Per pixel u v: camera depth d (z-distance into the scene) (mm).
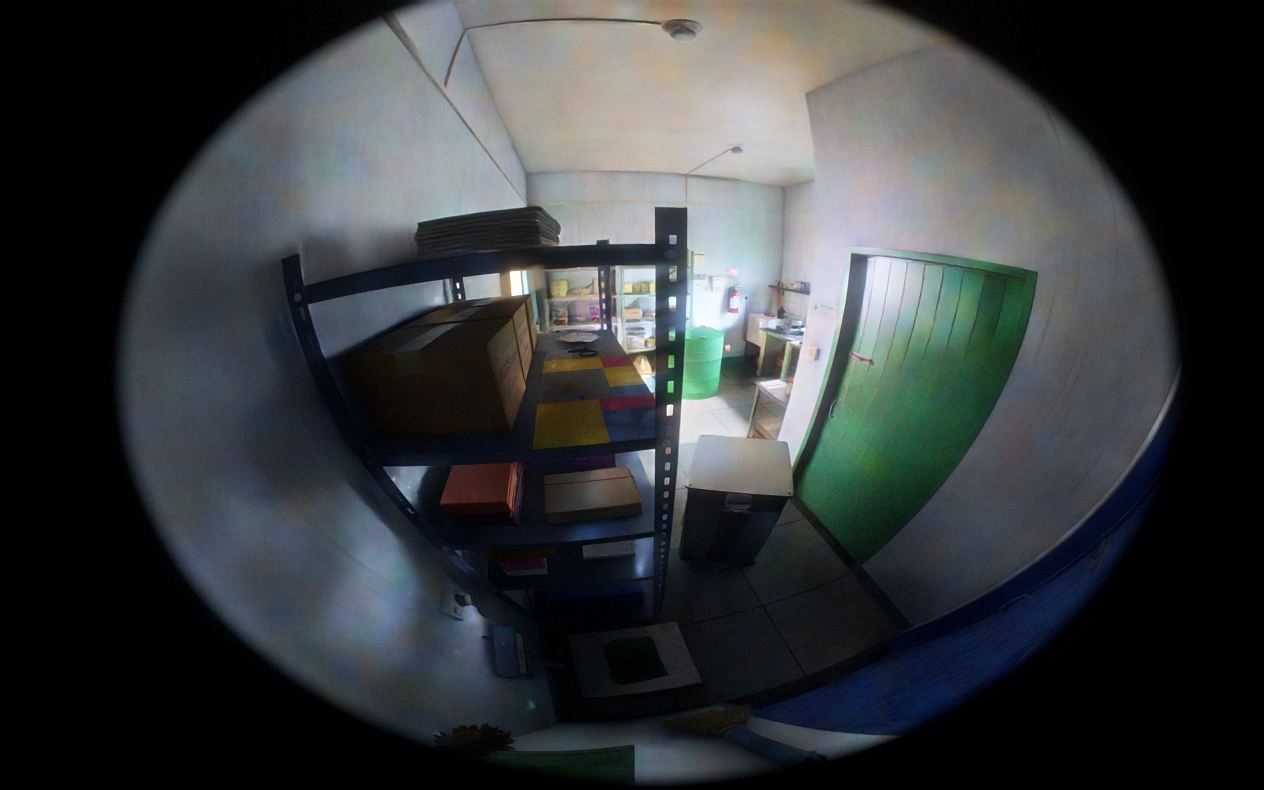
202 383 142
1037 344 564
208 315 147
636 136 2068
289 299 283
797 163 2523
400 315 697
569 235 3572
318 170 266
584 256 372
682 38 559
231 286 178
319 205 313
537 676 670
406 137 503
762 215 3882
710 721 266
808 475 1992
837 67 654
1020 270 561
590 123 1727
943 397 1027
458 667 353
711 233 3901
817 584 1331
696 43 648
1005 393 703
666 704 641
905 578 985
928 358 1089
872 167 977
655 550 734
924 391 1124
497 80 885
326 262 382
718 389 4007
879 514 1340
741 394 3858
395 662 213
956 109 407
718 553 1316
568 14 375
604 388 719
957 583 690
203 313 138
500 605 807
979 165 508
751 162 2704
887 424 1345
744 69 867
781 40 523
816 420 1824
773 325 4211
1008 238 561
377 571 360
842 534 1602
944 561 812
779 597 1285
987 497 719
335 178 323
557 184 3203
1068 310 426
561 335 1179
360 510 404
